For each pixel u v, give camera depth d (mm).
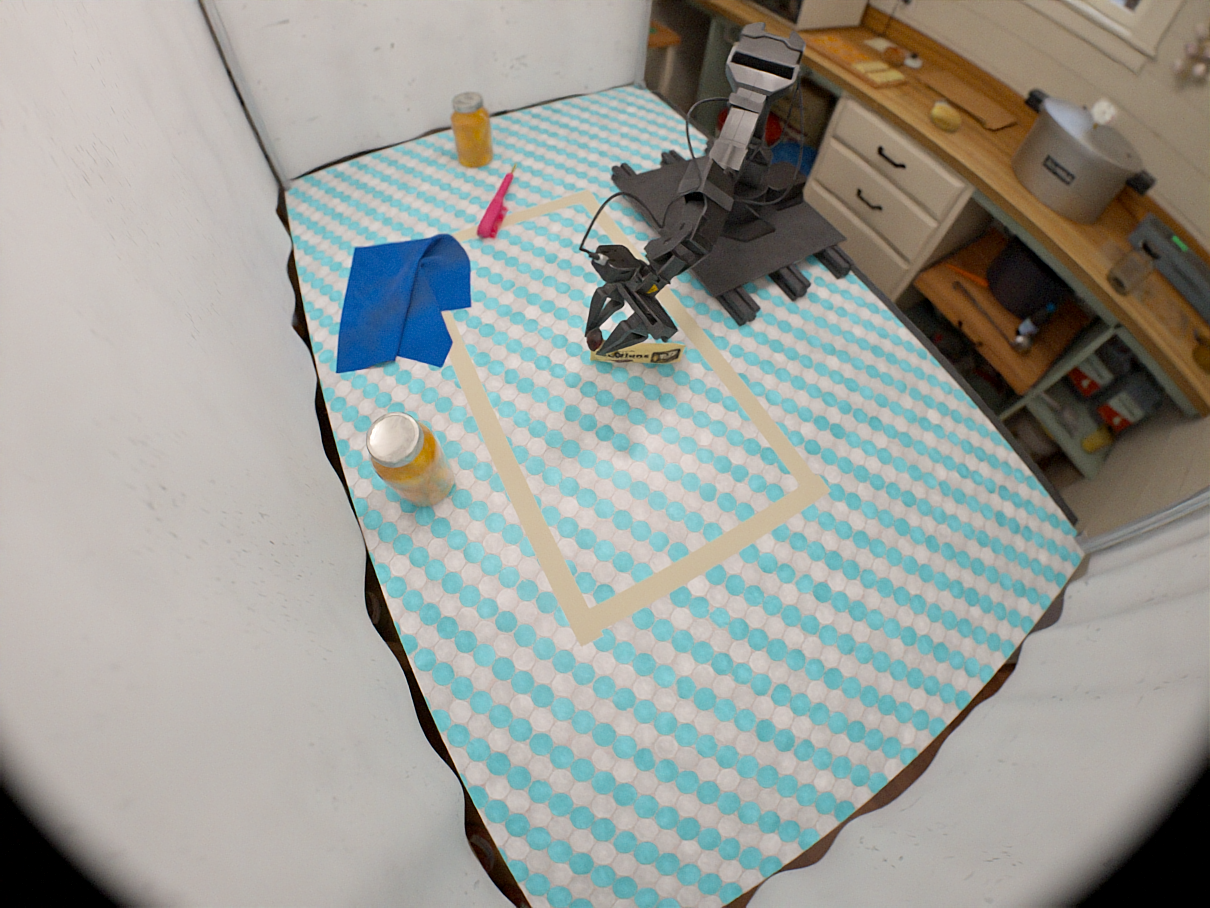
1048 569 664
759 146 878
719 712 569
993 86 1450
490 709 564
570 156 1234
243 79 898
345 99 1106
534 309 946
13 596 130
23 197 212
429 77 1173
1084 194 1036
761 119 839
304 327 1253
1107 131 981
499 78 1273
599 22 1260
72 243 261
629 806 497
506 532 706
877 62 1504
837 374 887
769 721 561
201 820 162
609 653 614
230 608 310
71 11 289
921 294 1854
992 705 522
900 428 825
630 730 556
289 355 742
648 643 623
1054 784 310
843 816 478
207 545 326
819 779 511
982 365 1737
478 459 770
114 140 366
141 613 211
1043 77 1284
